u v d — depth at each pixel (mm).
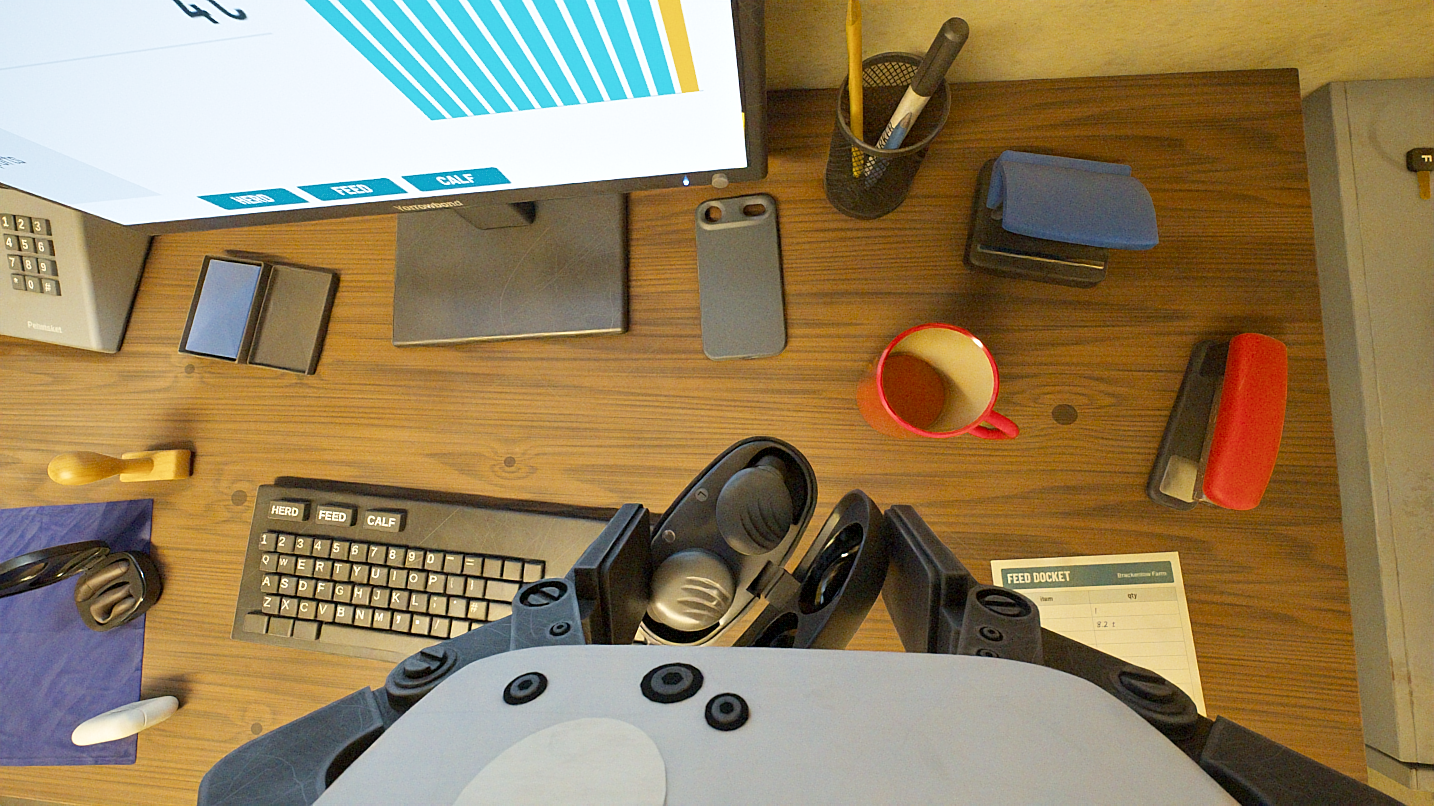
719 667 62
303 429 454
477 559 402
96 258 456
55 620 458
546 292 429
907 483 394
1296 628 356
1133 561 371
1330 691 349
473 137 269
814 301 418
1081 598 371
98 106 236
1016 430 313
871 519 118
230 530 451
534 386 436
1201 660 359
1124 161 405
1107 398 386
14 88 223
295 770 64
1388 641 366
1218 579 364
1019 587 377
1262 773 61
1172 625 363
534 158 290
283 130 258
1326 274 413
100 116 243
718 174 315
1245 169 394
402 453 442
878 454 399
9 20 190
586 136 272
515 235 439
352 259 469
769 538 133
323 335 460
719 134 274
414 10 192
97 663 449
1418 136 402
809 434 407
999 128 418
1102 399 386
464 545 410
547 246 434
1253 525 366
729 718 51
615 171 306
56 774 442
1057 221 334
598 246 429
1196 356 376
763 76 237
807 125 436
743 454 147
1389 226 397
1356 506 388
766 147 294
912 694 56
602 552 105
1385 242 396
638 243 441
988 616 83
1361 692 382
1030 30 376
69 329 464
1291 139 393
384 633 403
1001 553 381
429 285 442
